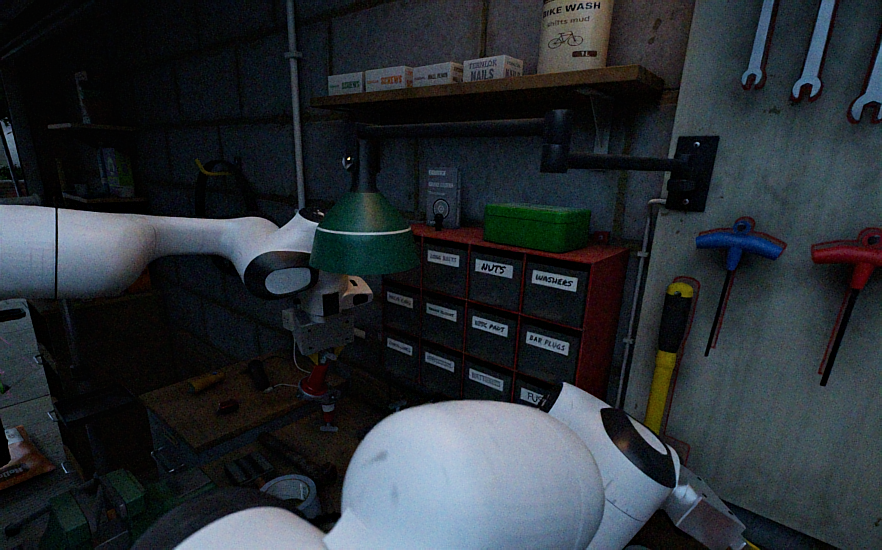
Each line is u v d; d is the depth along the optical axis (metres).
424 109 0.933
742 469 0.654
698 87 0.591
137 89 1.844
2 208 0.487
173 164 1.774
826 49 0.507
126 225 0.562
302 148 1.224
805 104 0.528
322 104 0.940
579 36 0.619
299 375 1.324
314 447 1.044
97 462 1.664
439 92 0.747
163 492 0.778
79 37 2.150
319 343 0.828
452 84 0.727
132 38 1.771
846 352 0.552
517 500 0.204
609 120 0.701
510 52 0.788
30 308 2.074
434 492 0.190
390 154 1.021
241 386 1.249
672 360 0.638
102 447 1.664
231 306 1.710
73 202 2.636
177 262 1.960
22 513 1.966
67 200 2.142
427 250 0.810
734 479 0.664
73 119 2.483
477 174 0.884
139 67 1.786
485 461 0.202
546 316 0.684
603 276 0.648
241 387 1.244
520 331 0.708
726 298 0.621
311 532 0.214
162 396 1.184
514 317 0.890
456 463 0.196
